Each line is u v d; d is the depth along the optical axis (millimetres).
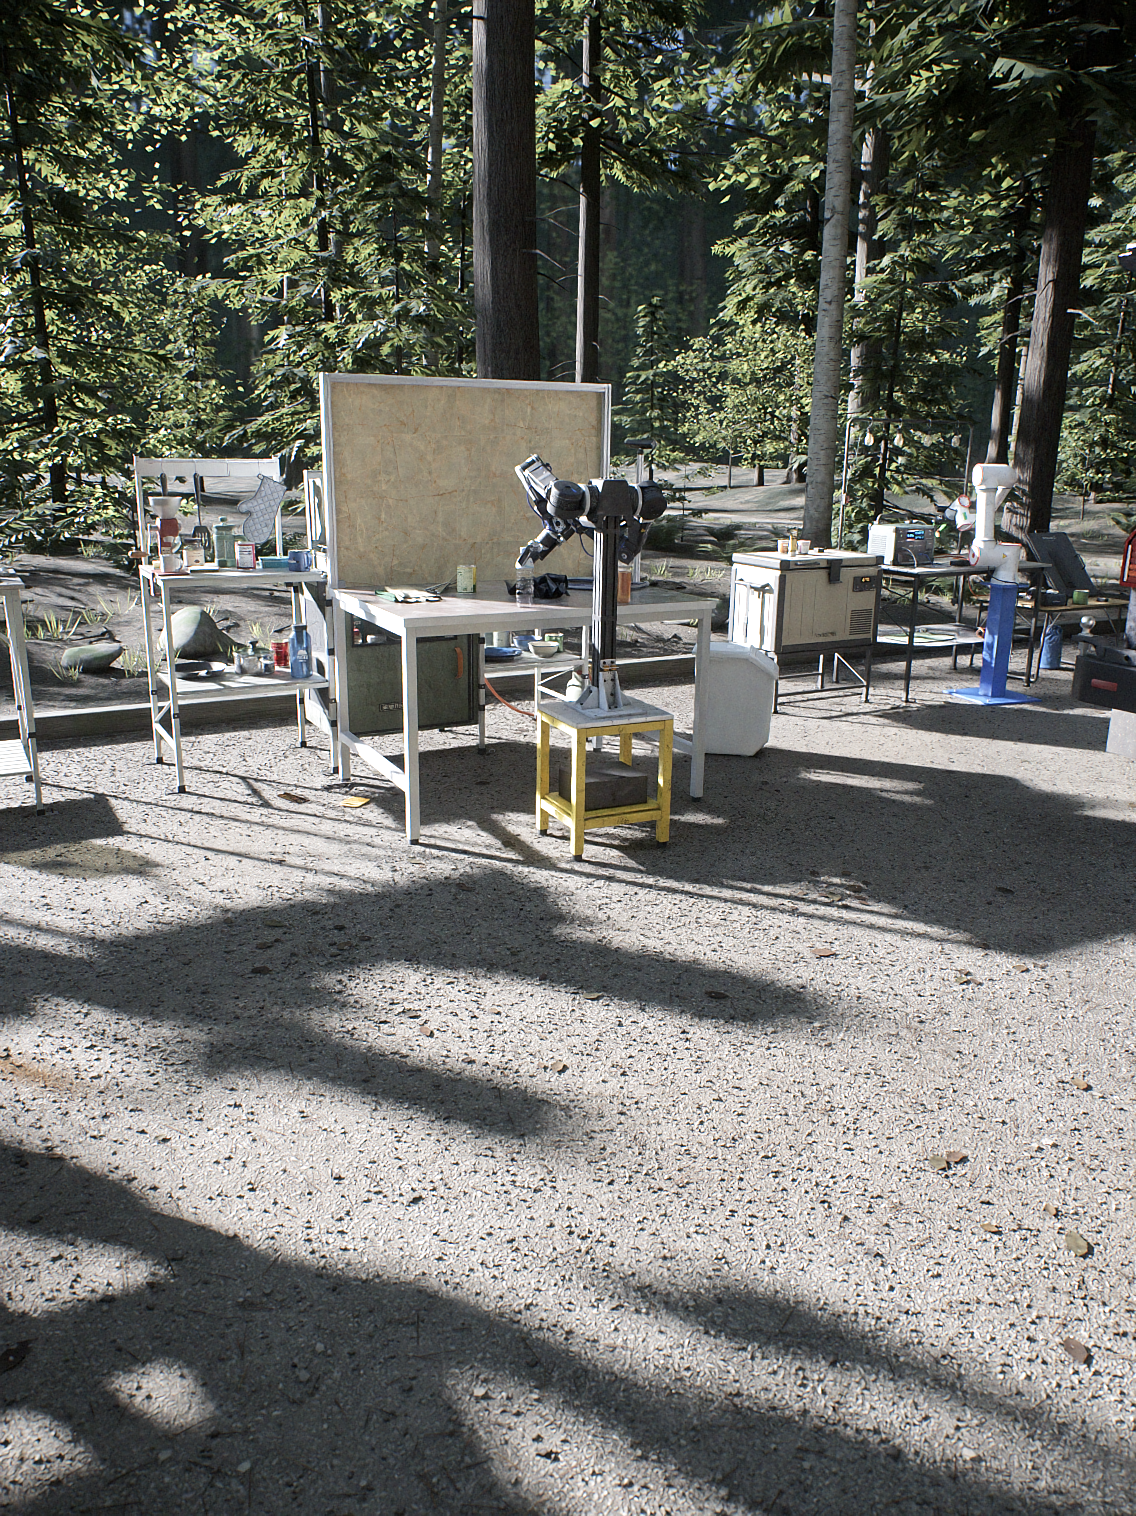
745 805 4474
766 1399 1695
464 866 3781
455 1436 1624
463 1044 2676
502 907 3462
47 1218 2061
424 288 7794
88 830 4075
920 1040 2724
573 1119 2387
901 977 3048
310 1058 2596
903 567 6261
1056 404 10560
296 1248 1995
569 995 2920
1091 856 3975
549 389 4680
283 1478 1554
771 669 5036
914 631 6213
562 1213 2096
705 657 4353
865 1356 1778
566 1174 2208
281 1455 1589
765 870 3796
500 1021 2784
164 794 4496
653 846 4005
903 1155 2283
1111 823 4329
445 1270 1948
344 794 4521
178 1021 2760
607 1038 2710
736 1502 1530
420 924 3332
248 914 3382
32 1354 1757
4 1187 2144
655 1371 1743
